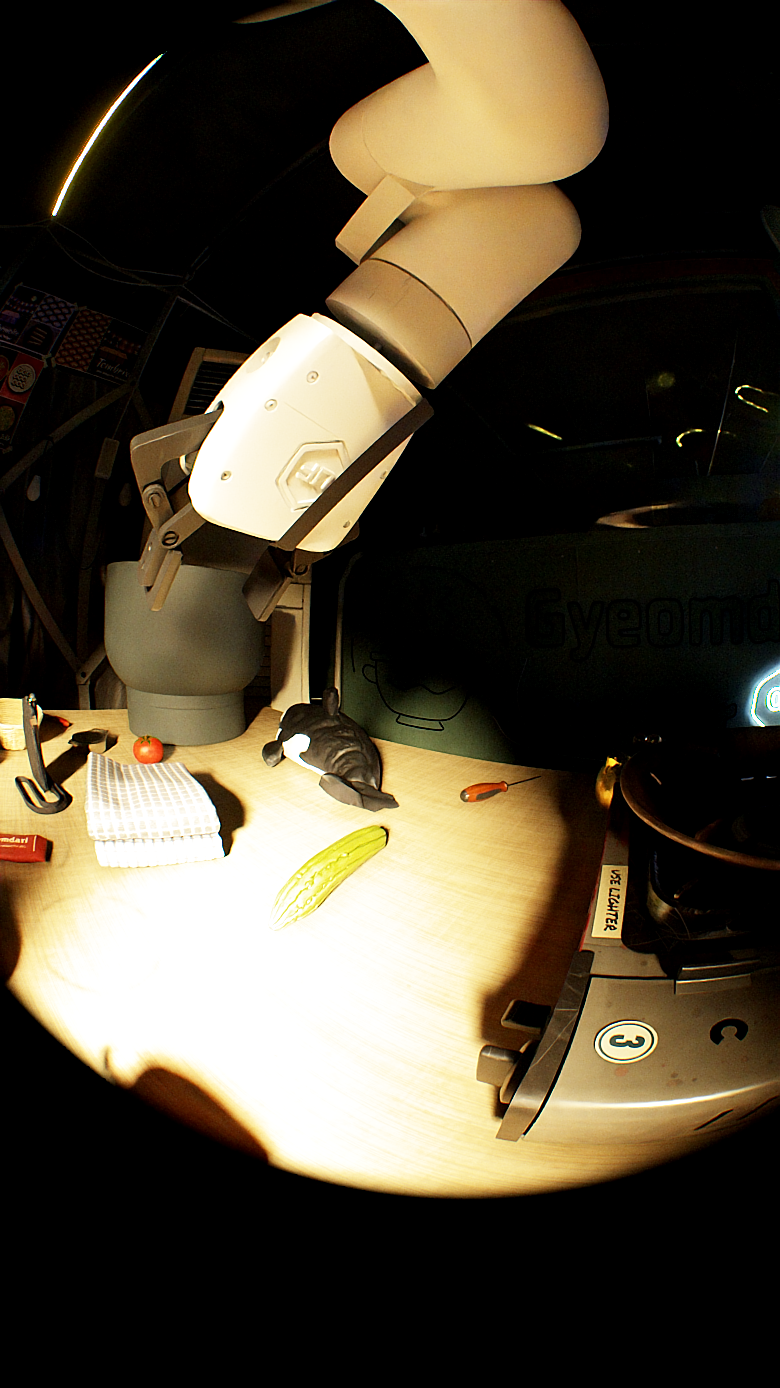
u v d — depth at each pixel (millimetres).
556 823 420
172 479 974
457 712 1454
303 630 1197
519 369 2100
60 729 416
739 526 1064
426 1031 115
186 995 86
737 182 731
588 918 149
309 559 226
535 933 218
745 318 1301
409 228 126
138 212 592
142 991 66
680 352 1724
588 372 2068
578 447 3058
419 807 471
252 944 165
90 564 942
